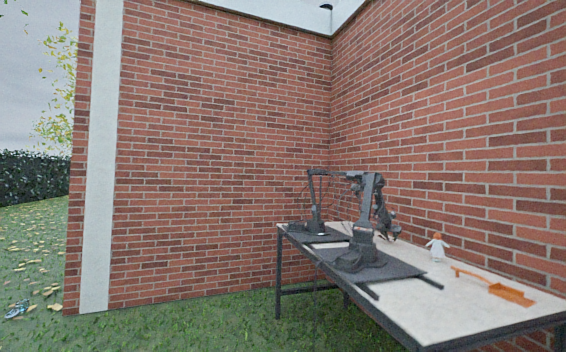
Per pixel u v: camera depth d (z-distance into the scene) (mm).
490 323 679
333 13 2574
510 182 1087
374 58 1993
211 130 2200
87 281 1858
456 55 1343
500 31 1147
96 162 1890
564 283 915
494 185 1145
